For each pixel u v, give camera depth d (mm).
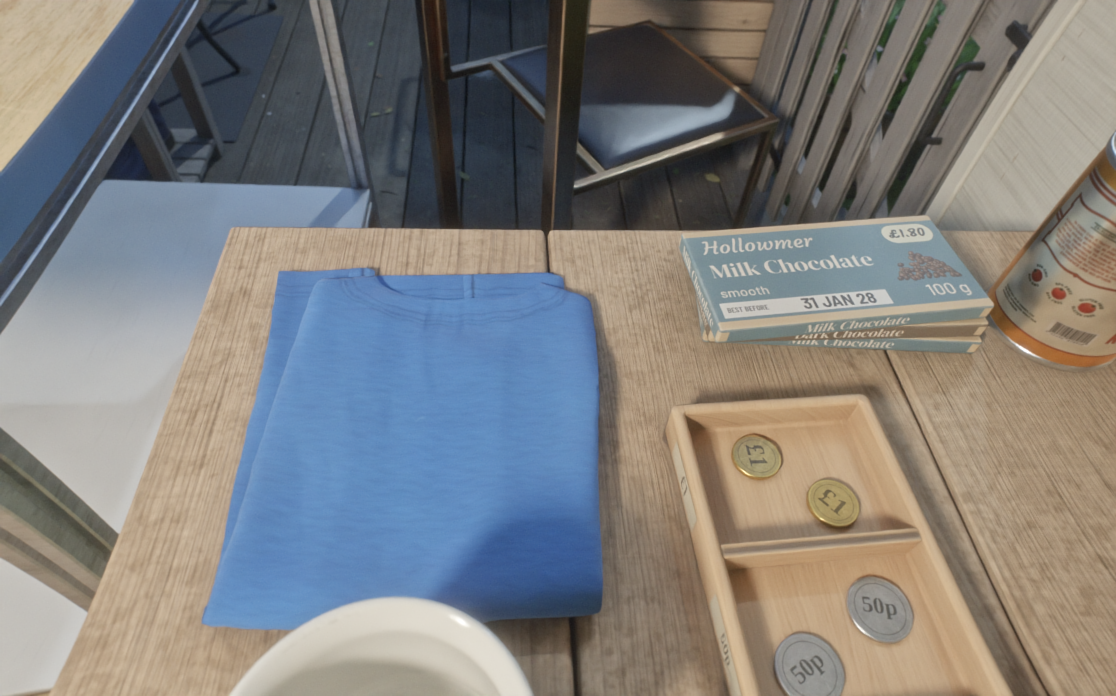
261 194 1451
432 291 395
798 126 1592
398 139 1991
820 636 284
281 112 2033
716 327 355
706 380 371
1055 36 521
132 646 271
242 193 1449
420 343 363
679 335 390
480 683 237
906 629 287
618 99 1363
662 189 1932
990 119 581
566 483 308
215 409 339
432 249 420
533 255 423
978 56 995
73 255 1306
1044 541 325
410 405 338
